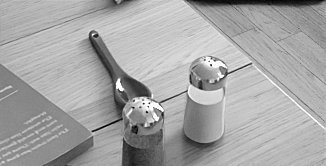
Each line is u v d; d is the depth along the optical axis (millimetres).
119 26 886
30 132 746
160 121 674
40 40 866
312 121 789
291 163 748
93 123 779
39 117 761
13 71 829
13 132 743
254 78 831
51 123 756
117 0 912
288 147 763
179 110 795
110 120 782
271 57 1992
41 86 814
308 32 2067
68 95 806
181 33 881
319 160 752
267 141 768
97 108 794
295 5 2147
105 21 892
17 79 799
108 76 827
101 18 896
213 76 709
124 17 898
